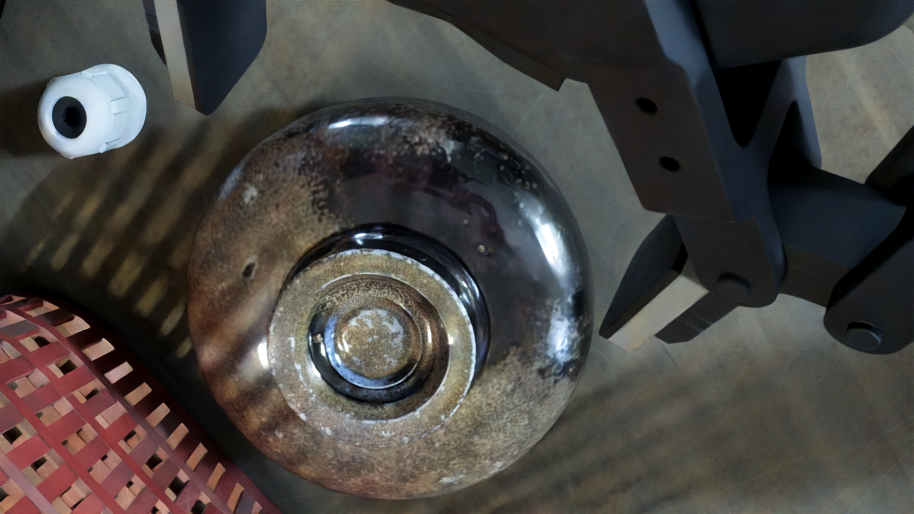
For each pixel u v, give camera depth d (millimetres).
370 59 268
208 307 240
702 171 94
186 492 263
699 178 95
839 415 291
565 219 236
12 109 279
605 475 302
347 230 227
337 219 227
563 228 235
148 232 288
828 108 263
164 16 136
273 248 231
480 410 240
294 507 313
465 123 233
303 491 311
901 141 112
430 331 223
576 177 274
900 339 109
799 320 283
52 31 271
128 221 287
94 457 232
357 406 228
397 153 226
